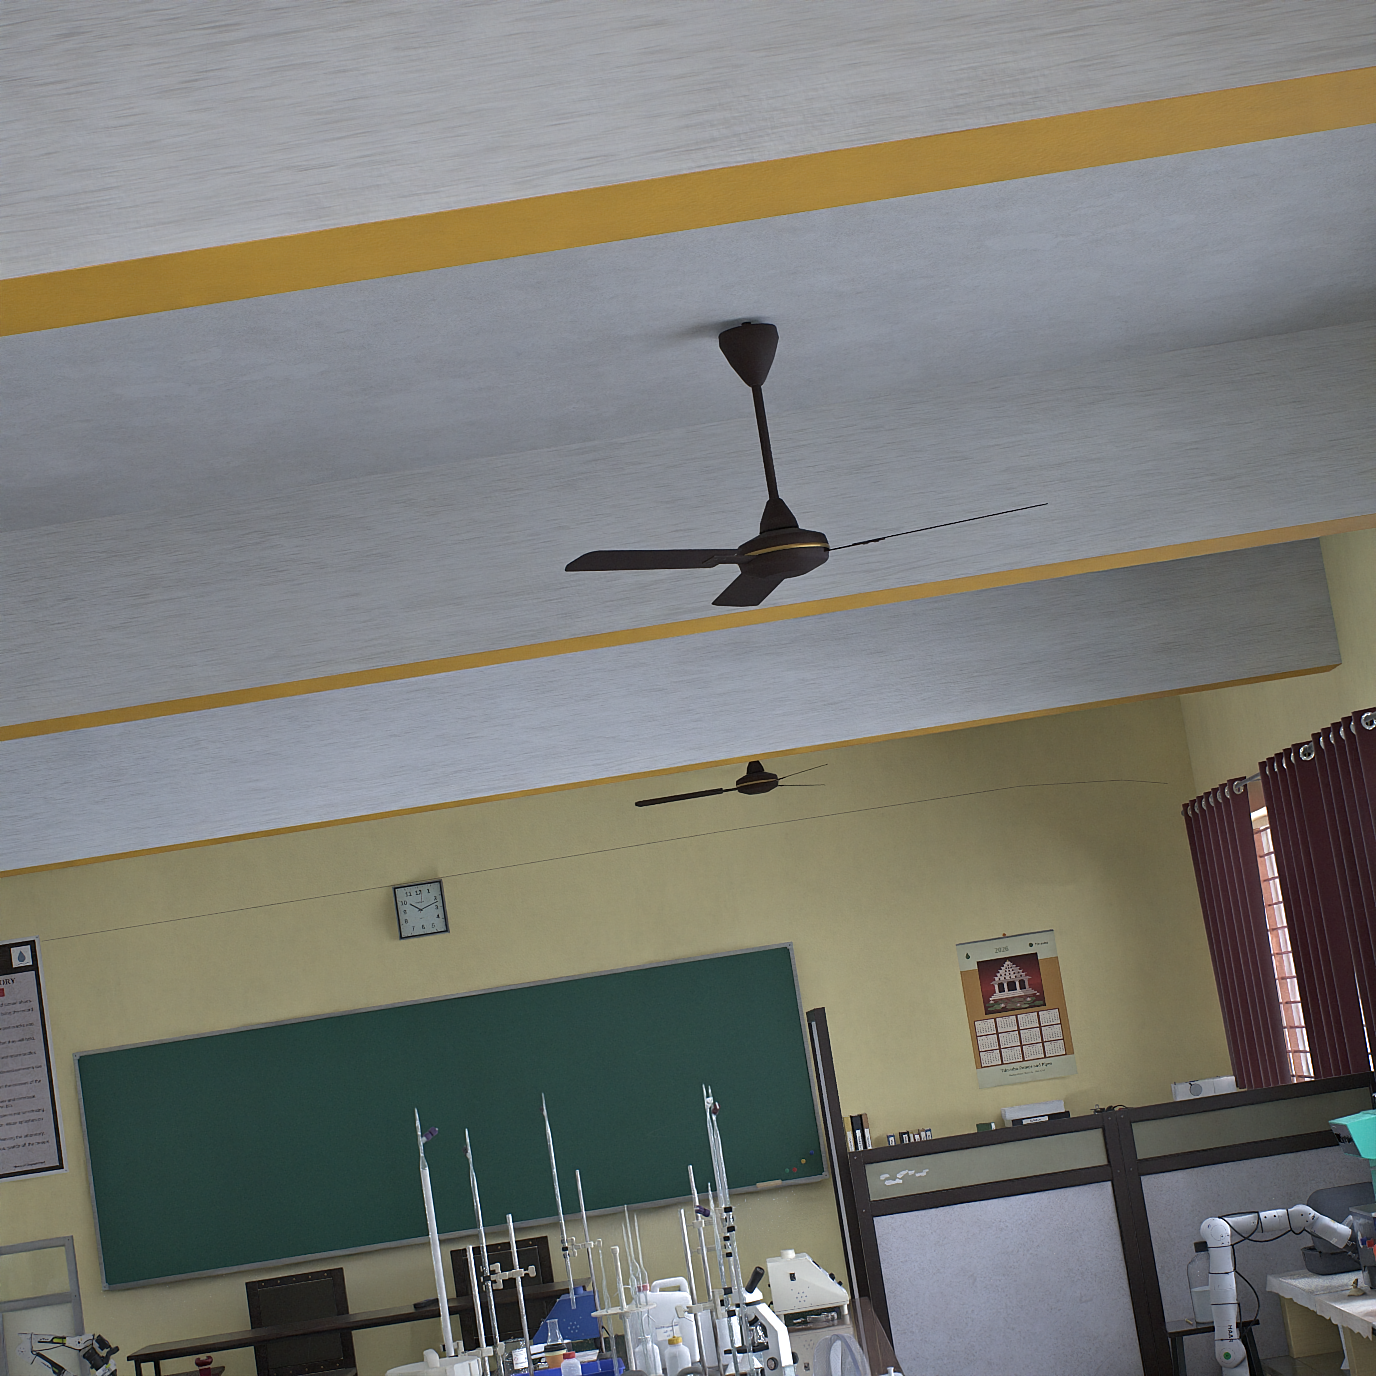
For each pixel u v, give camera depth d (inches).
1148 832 594.07
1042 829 594.58
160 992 594.23
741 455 296.15
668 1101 588.78
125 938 595.71
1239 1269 443.83
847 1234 483.69
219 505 296.63
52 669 294.94
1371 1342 382.06
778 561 251.23
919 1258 445.00
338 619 294.96
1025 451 295.61
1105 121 145.76
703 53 144.50
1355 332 296.39
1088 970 590.94
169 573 295.88
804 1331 396.96
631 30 144.72
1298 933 481.86
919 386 294.79
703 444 296.37
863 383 289.38
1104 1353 442.73
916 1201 445.42
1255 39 144.02
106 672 294.79
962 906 593.02
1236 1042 566.01
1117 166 226.26
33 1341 503.03
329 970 594.07
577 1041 590.61
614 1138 588.11
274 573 295.66
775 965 591.65
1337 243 262.01
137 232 143.99
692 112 144.15
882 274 248.06
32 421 253.26
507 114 144.33
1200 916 591.80
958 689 445.21
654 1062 589.78
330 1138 589.27
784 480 295.75
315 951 594.60
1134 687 444.70
